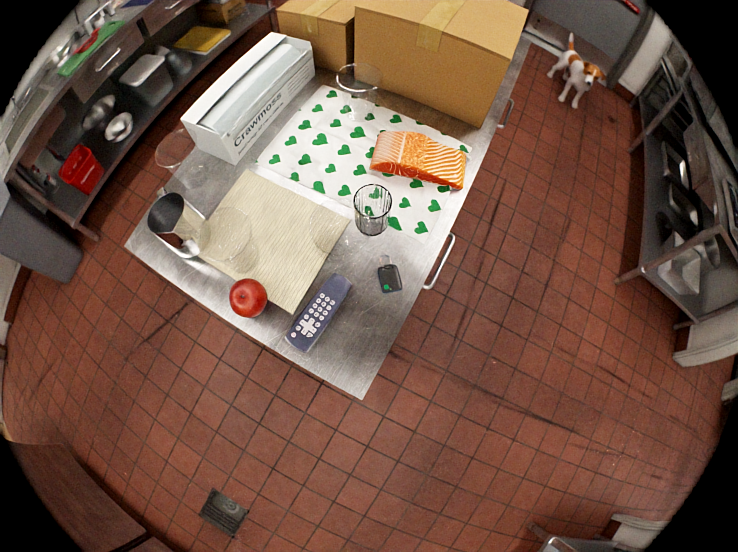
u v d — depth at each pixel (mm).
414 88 727
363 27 614
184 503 1237
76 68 880
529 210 1697
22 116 885
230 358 1454
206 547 1169
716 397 1348
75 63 879
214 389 1411
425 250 655
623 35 1587
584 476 1295
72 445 1253
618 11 1392
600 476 1287
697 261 1235
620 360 1470
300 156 709
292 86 729
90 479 1083
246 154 712
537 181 1754
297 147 716
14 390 1283
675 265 1357
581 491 1270
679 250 1062
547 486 1292
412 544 1222
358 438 1371
